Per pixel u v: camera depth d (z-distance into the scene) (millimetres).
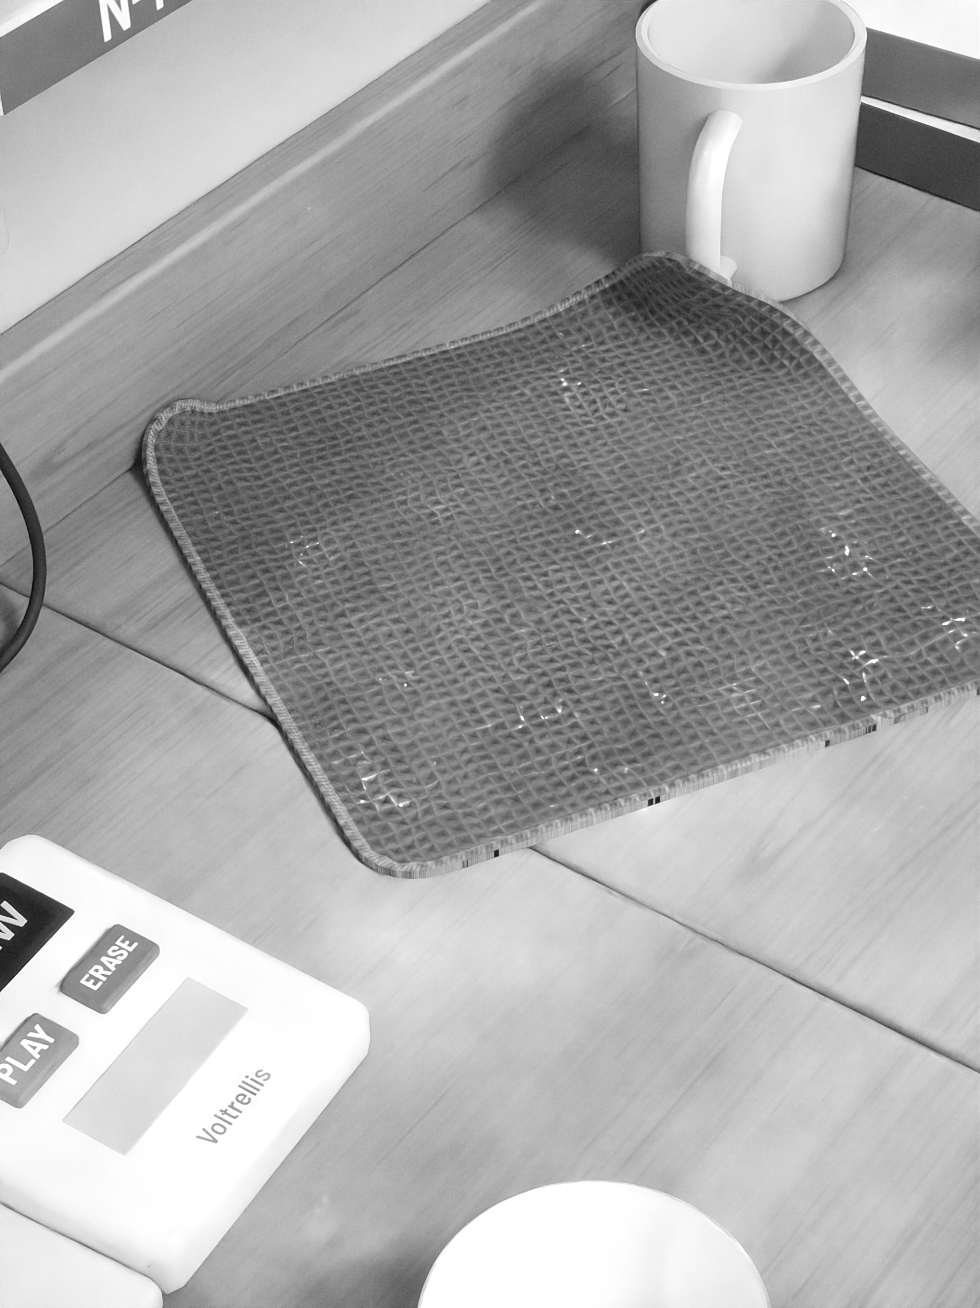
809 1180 707
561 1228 642
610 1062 738
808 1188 705
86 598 892
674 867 793
